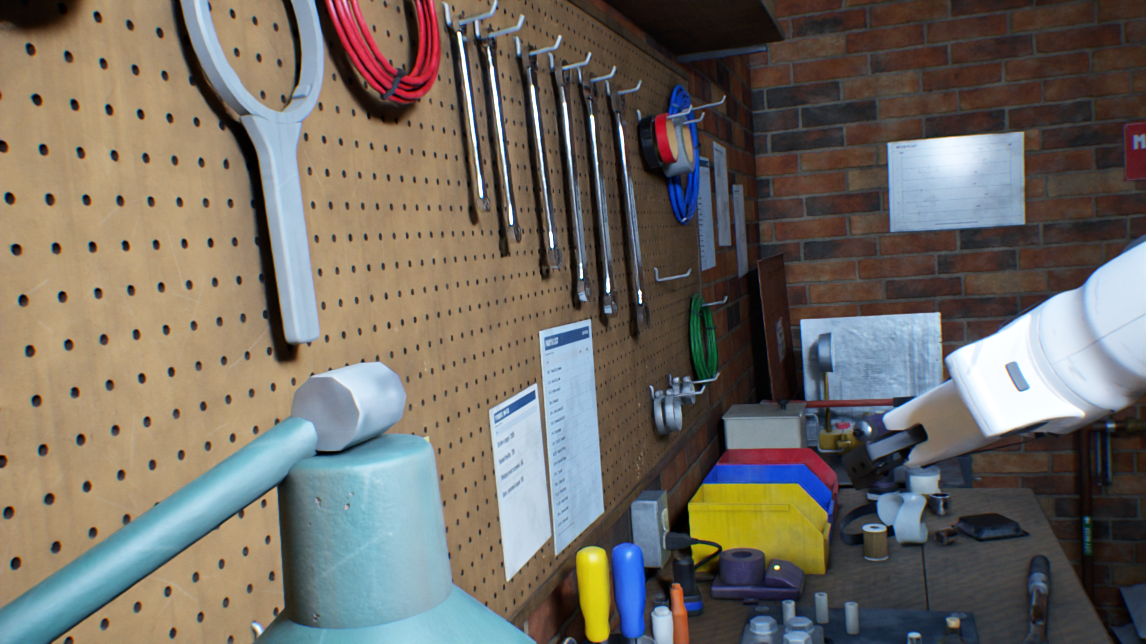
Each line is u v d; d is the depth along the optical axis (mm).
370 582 273
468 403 1029
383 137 880
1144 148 3203
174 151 621
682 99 2051
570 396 1341
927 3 3341
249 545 675
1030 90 3282
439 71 998
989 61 3307
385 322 869
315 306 704
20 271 508
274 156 673
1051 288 3333
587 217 1463
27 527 505
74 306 540
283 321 684
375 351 850
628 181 1586
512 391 1153
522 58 1190
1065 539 3412
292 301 681
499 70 1154
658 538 1705
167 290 610
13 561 527
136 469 578
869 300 3507
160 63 613
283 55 739
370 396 282
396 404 295
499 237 1131
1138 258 629
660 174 1945
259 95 708
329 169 793
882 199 3455
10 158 505
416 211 935
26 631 244
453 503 984
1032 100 3284
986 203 3358
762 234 3587
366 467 272
